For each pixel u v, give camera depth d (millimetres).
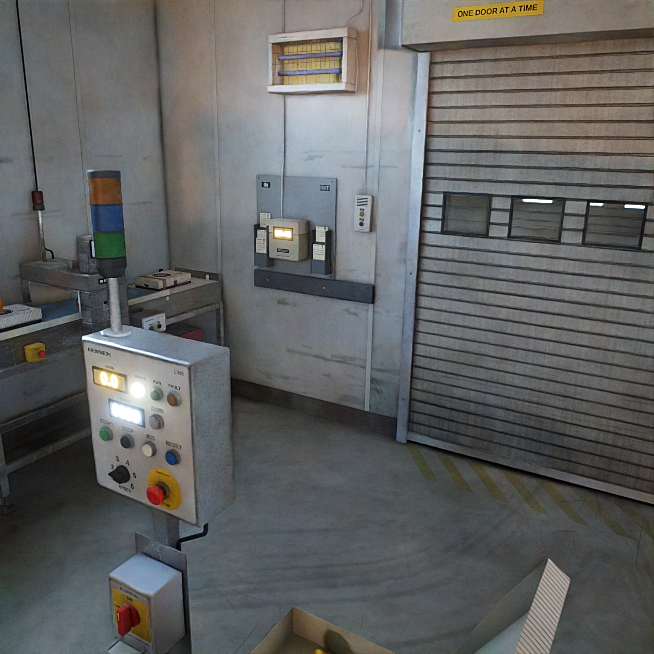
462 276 3404
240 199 4124
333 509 3111
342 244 3808
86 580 2567
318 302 4002
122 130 4026
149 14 4067
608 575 2653
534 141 3046
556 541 2882
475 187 3250
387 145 3504
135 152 4151
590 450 3271
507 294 3305
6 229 3427
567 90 2923
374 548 2811
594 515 3094
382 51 3385
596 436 3237
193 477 1143
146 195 4299
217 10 3863
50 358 3121
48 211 3642
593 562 2736
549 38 2752
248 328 4359
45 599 2453
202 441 1133
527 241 3185
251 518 3022
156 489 1162
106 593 2494
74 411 4034
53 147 3603
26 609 2398
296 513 3071
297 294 4072
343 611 2422
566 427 3308
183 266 4537
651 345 2996
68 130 3673
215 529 2929
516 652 704
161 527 1287
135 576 1260
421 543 2852
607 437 3209
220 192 4197
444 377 3607
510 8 2710
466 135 3212
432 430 3733
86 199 3862
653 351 2997
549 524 3013
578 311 3133
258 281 4181
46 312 3373
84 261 3179
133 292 3866
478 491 3298
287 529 2940
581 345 3175
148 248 4395
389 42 3355
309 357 4146
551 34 2657
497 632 949
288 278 4048
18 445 3688
